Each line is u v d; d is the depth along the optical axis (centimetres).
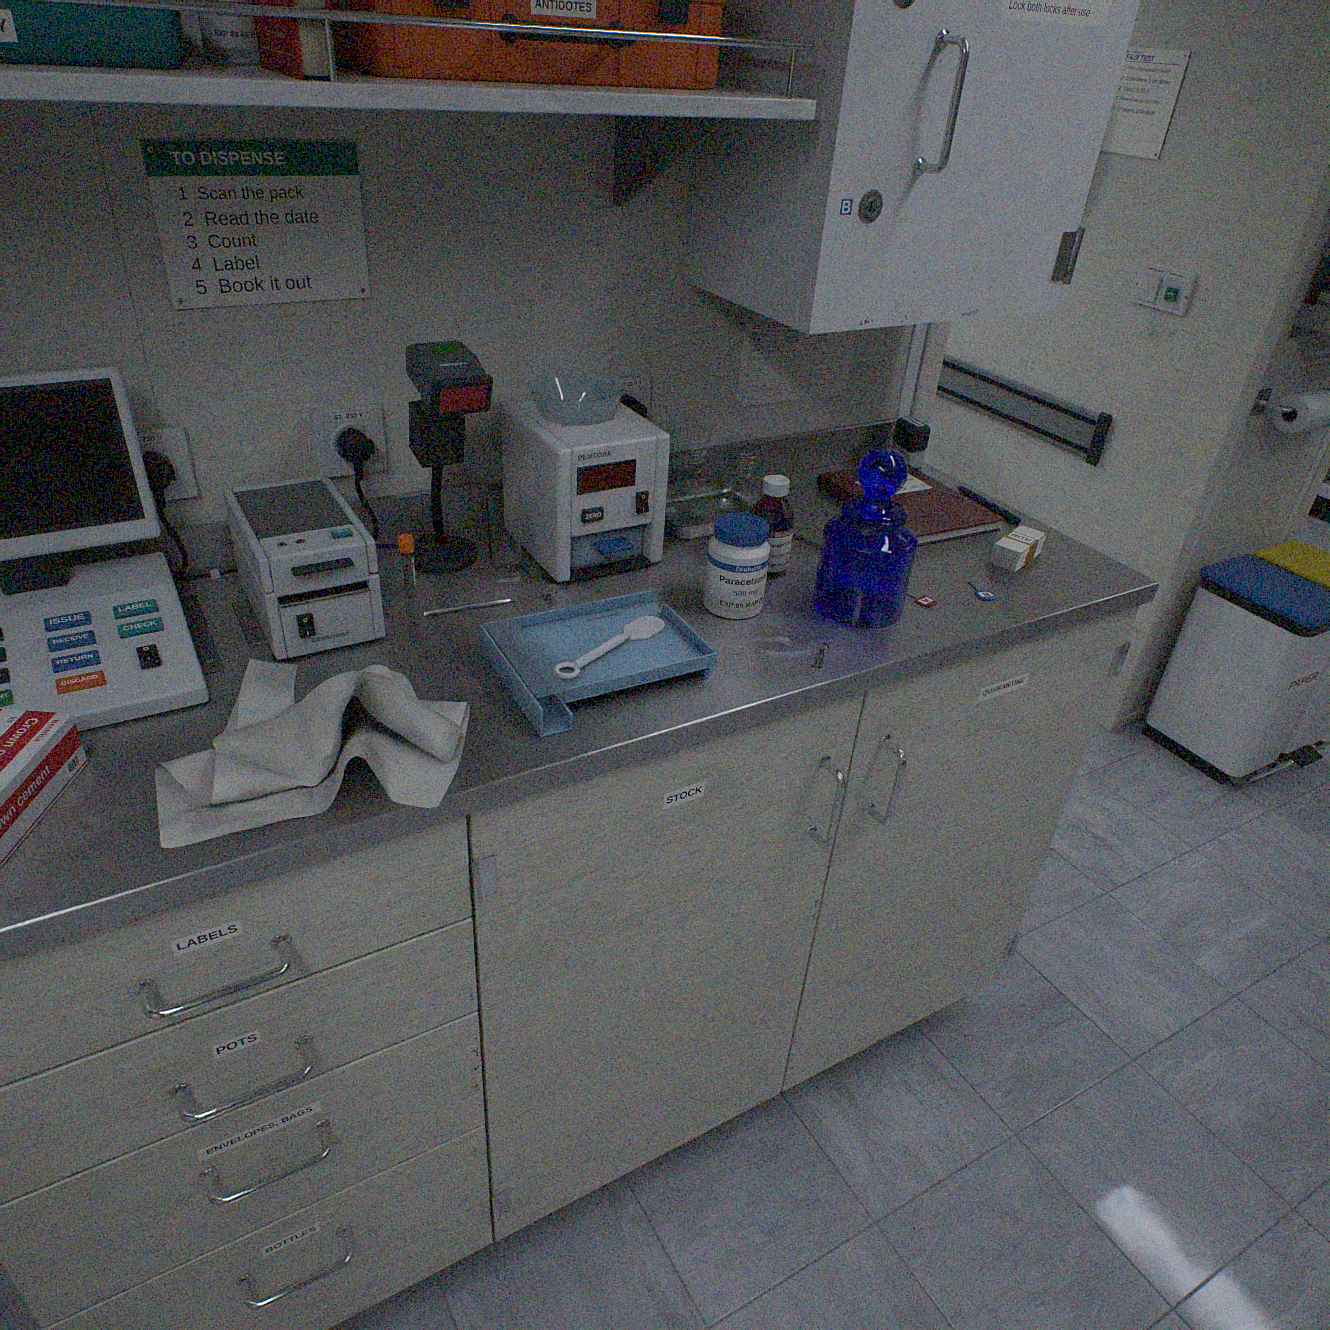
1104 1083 173.5
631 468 117.6
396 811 85.9
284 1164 103.5
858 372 157.2
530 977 108.6
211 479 115.3
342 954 92.6
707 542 134.3
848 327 116.5
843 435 159.4
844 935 140.0
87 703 91.8
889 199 110.3
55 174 94.1
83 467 98.5
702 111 94.4
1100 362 249.9
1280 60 199.6
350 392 118.4
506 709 99.3
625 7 93.5
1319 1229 154.1
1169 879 217.8
